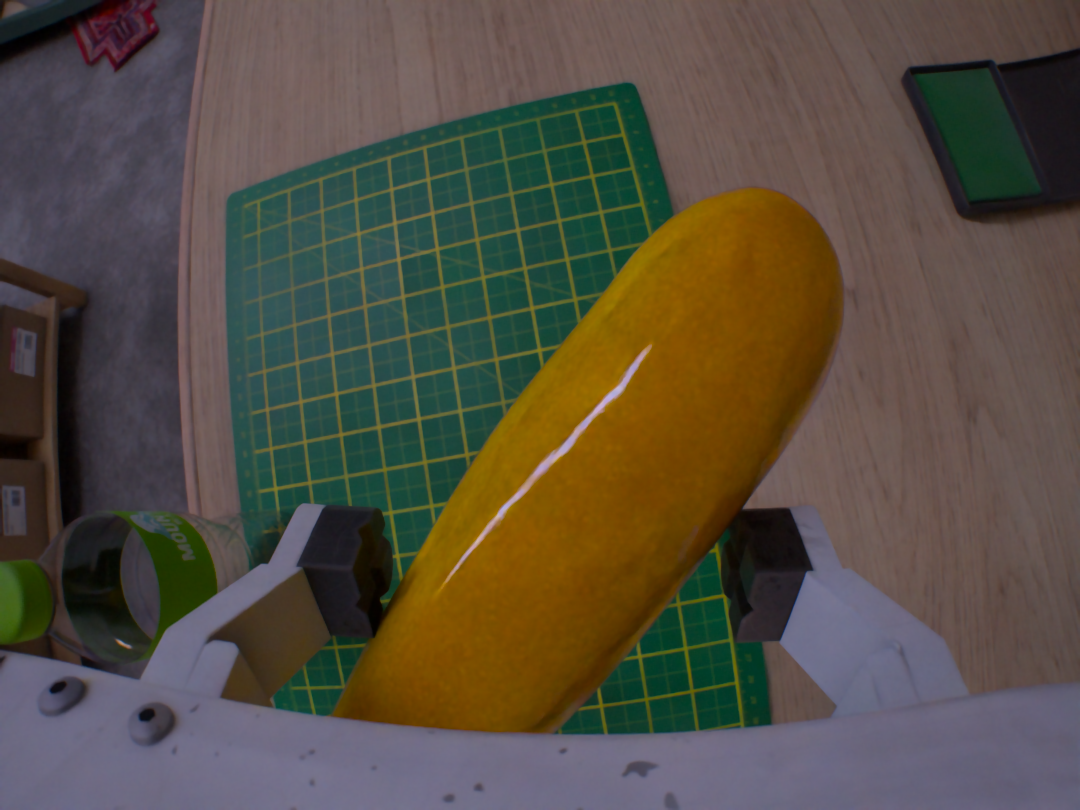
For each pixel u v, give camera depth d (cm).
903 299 32.3
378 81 39.9
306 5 42.6
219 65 43.2
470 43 39.2
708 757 5.4
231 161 41.1
